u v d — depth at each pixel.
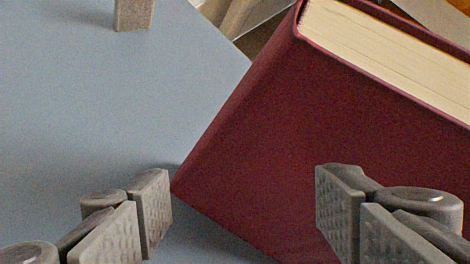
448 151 0.109
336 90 0.115
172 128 0.342
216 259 0.290
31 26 0.381
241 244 0.298
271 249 0.278
